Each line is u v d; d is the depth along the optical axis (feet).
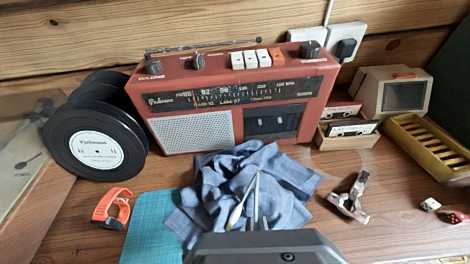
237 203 1.019
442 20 1.449
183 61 1.077
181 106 1.040
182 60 1.088
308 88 0.995
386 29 1.462
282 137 1.291
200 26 1.328
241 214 1.038
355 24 1.349
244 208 0.992
